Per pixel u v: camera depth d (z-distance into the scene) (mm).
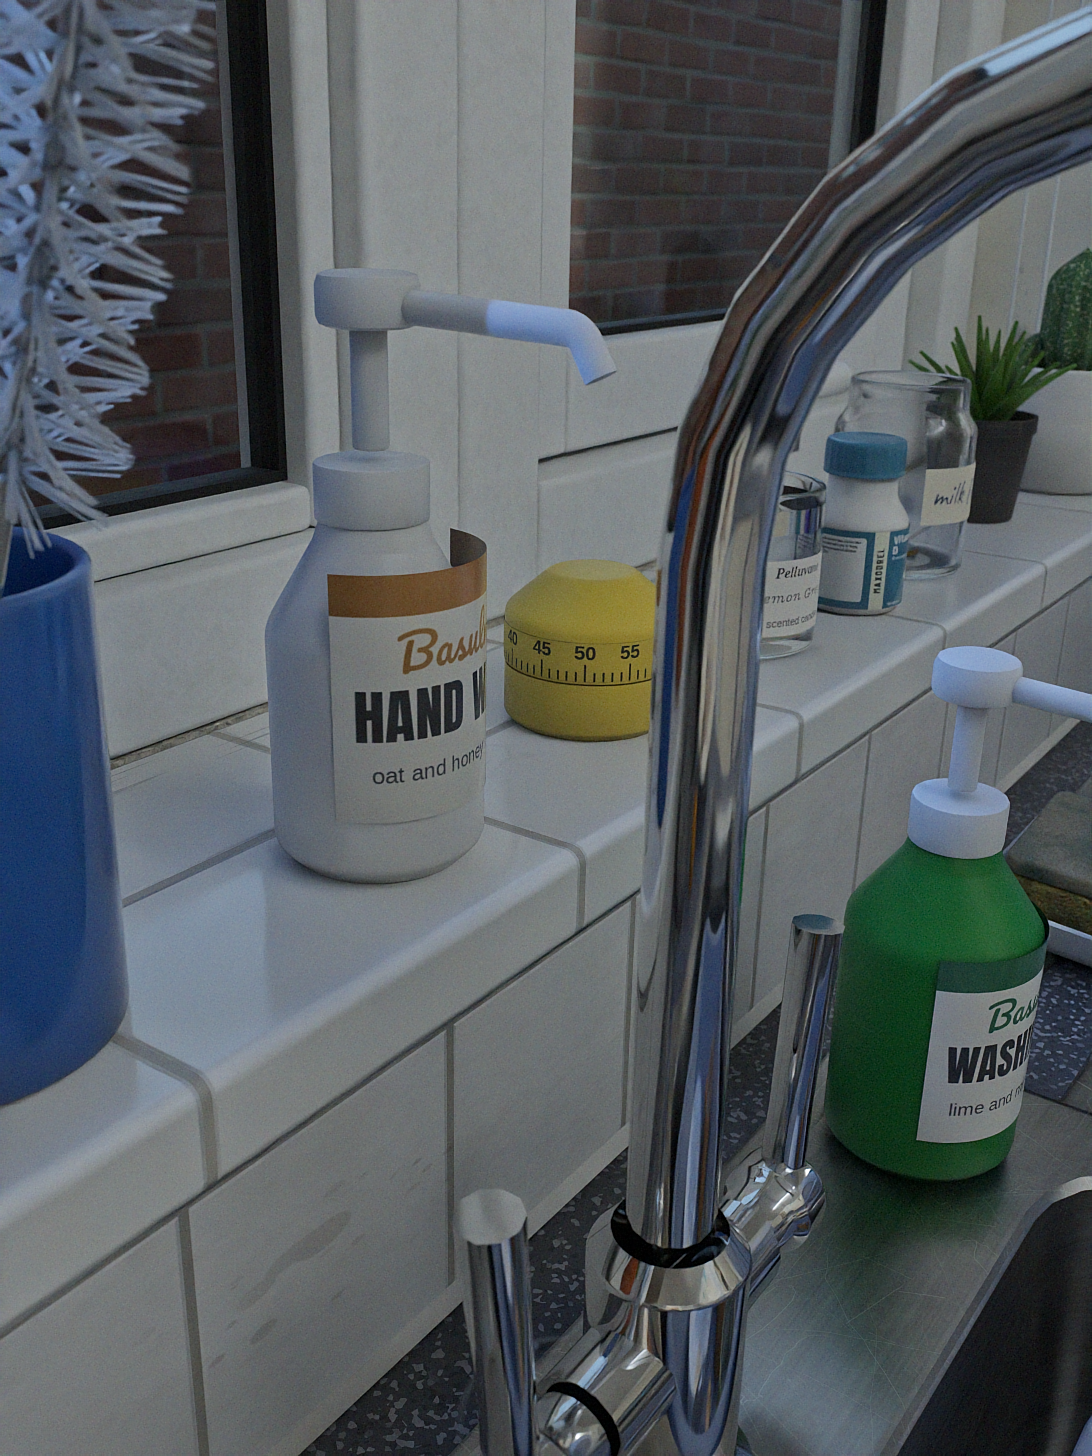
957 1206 496
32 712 288
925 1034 480
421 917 394
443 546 612
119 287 233
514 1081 455
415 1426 407
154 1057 329
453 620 387
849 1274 464
